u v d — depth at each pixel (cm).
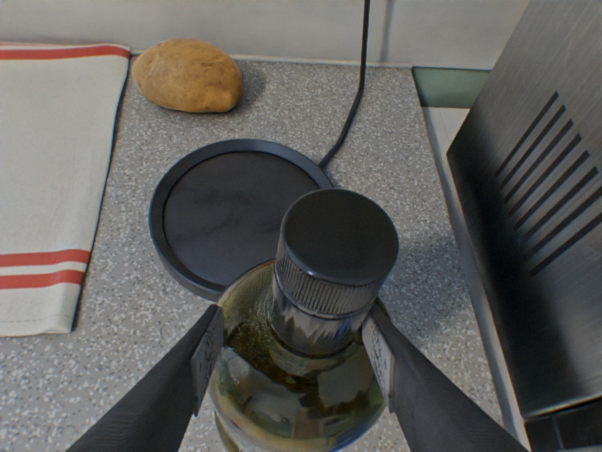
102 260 39.4
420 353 10.9
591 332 31.4
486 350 44.4
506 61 42.8
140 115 49.3
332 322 11.7
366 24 47.1
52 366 34.2
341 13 51.5
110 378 34.2
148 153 46.5
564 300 34.2
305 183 44.2
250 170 44.4
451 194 55.0
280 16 51.6
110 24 51.6
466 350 38.0
